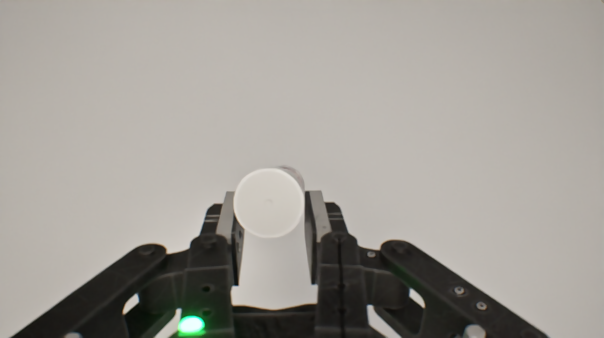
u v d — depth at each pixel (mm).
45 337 86
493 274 477
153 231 469
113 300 102
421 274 114
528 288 473
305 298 455
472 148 533
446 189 511
